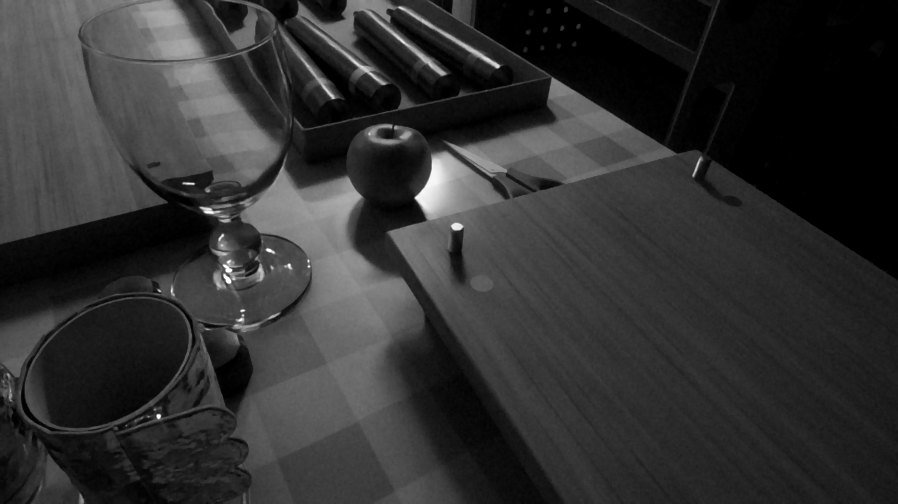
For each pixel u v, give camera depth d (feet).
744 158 2.464
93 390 0.639
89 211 1.106
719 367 0.846
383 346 1.021
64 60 1.614
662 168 1.277
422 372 0.983
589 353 0.851
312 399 0.927
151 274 1.122
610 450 0.730
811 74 2.306
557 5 4.076
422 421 0.909
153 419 0.522
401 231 1.044
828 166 2.856
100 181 1.183
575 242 1.053
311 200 1.343
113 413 0.680
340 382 0.956
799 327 0.921
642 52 4.146
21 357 0.953
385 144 1.220
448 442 0.884
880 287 1.011
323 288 1.123
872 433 0.775
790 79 2.267
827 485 0.712
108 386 0.659
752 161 2.527
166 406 0.529
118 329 0.633
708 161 1.216
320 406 0.918
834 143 2.737
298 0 2.406
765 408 0.795
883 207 6.029
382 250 1.222
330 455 0.855
